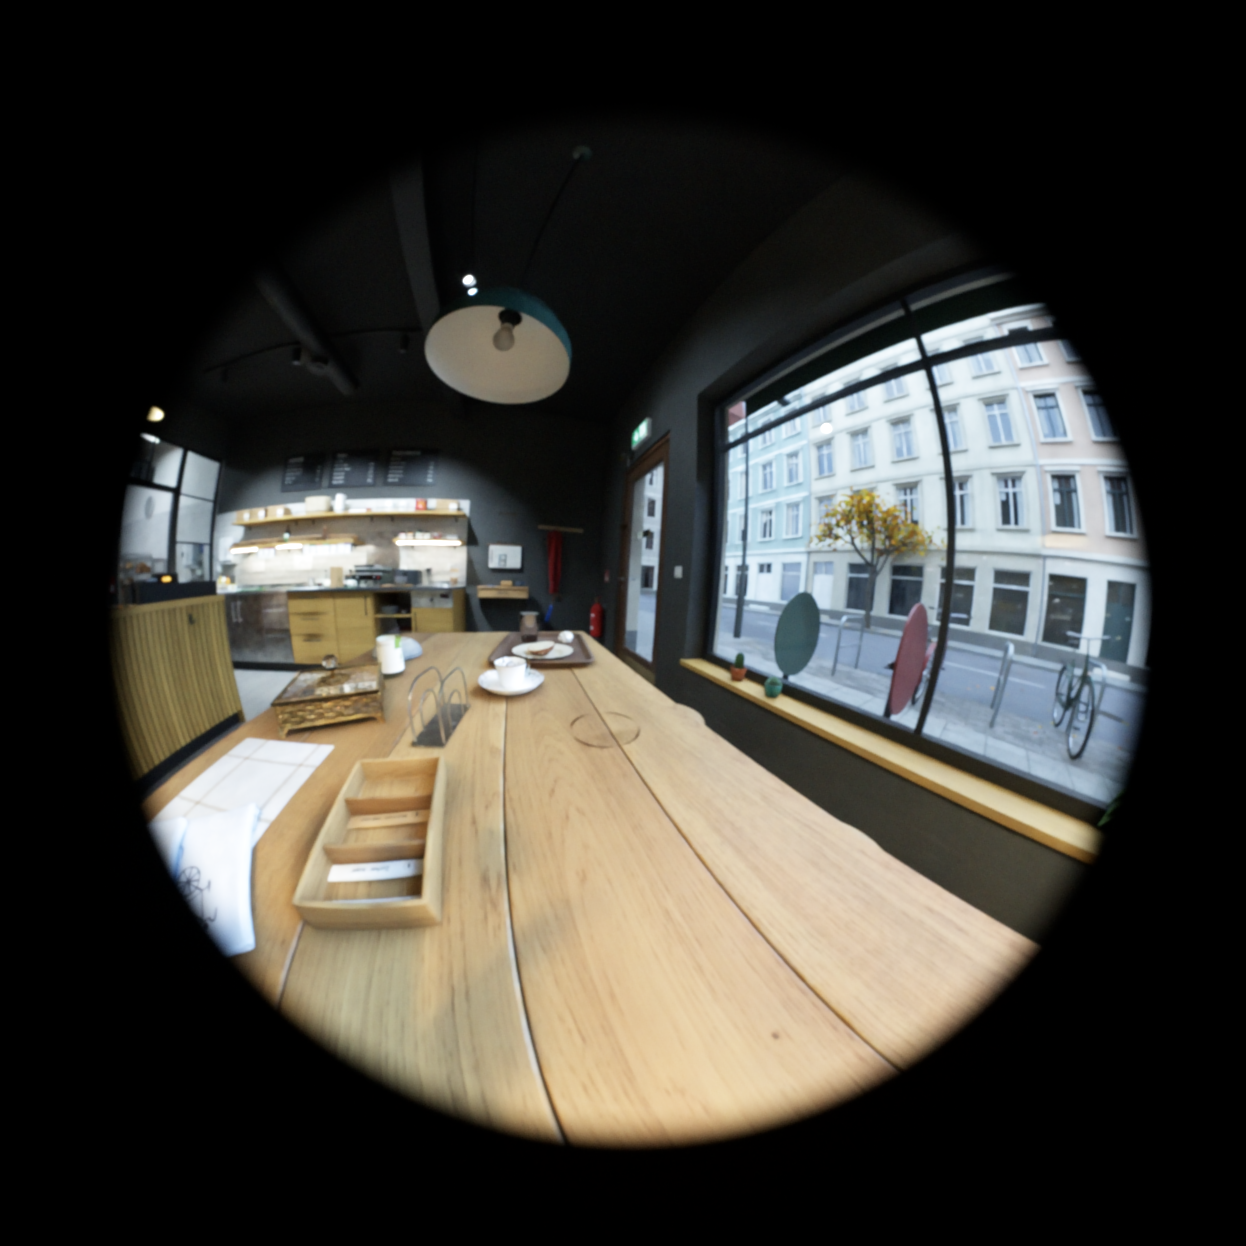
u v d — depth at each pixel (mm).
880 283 416
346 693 303
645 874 186
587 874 183
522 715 458
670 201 560
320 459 1971
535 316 373
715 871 187
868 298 514
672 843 221
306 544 1935
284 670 1759
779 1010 66
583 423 3251
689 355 1592
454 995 67
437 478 2685
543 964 104
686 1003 82
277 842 101
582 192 502
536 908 145
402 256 620
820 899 141
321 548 2030
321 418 1835
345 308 797
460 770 290
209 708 584
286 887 73
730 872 184
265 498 1690
